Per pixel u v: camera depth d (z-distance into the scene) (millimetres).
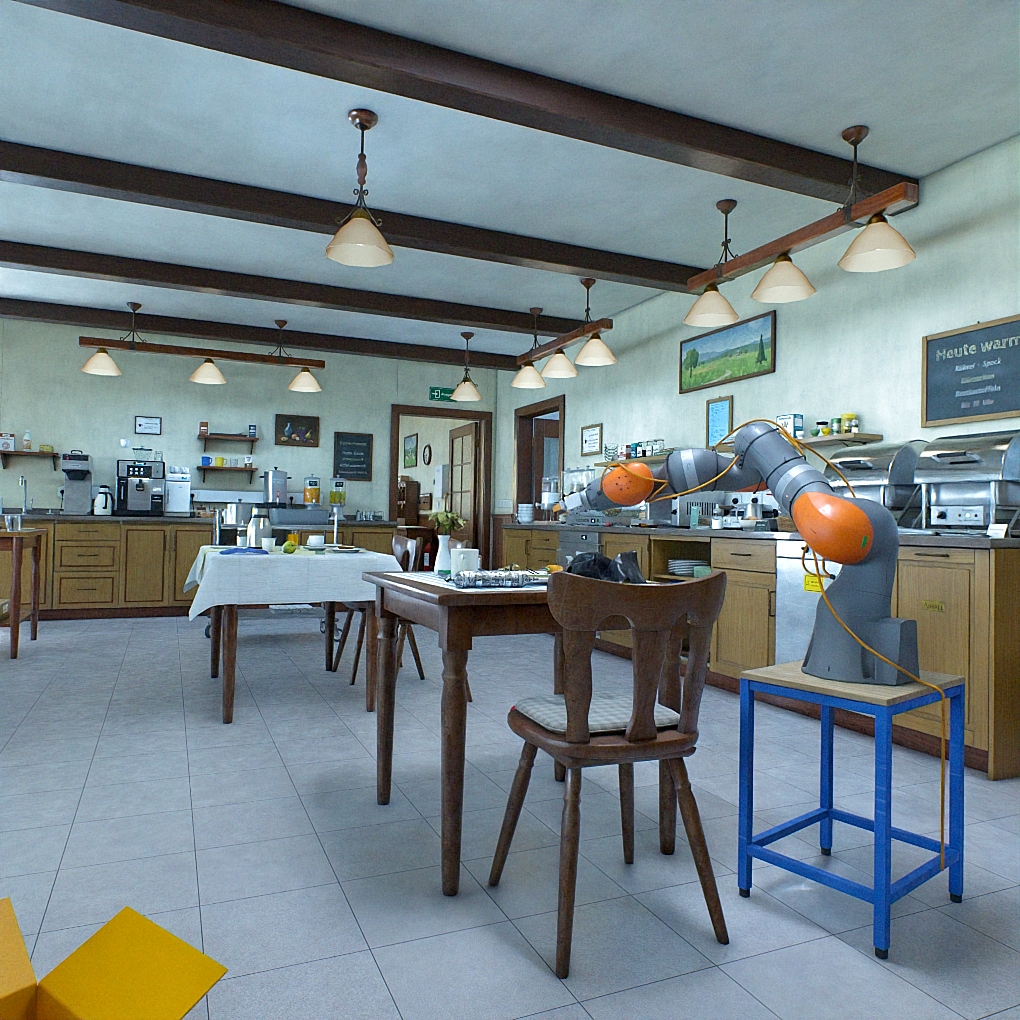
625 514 6343
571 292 5959
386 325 7088
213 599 3320
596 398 6824
